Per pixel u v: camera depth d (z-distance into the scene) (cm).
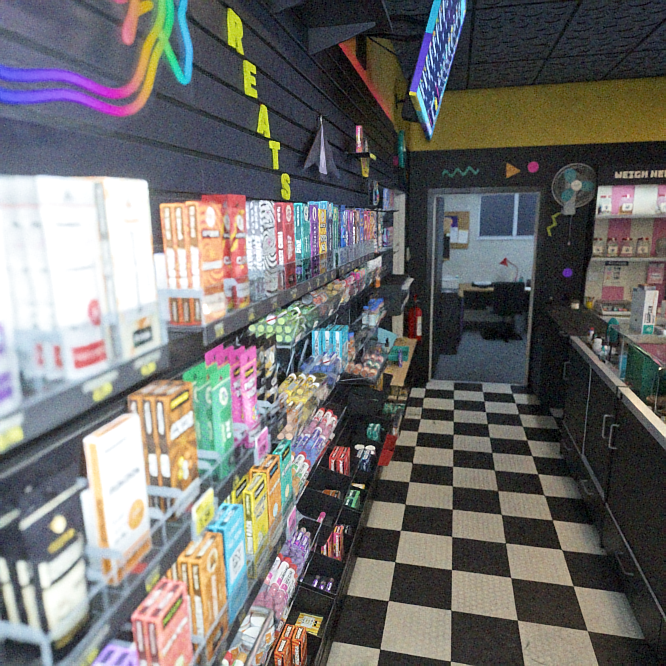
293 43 149.0
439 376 611.6
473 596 258.3
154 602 60.2
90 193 45.9
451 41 271.4
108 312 49.4
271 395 92.9
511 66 443.4
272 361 93.3
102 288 49.0
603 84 492.0
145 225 52.6
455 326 700.0
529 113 511.2
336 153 206.5
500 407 510.5
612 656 222.2
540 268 538.0
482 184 534.7
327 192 194.4
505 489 358.3
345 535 180.4
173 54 75.7
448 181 541.5
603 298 530.5
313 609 152.6
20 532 42.0
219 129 104.9
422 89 216.8
